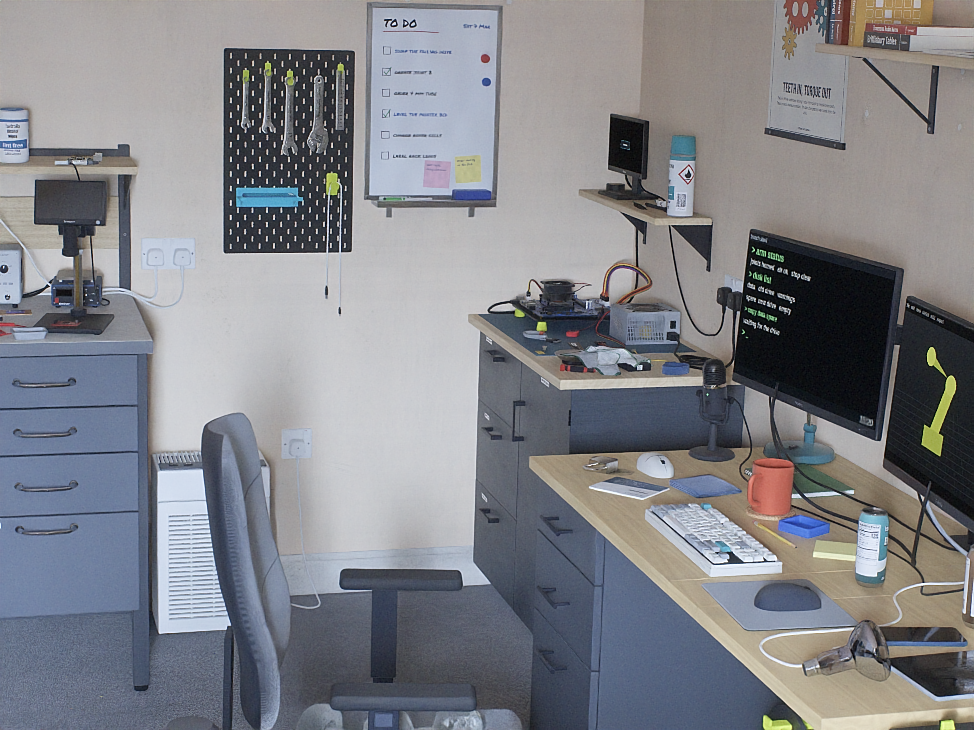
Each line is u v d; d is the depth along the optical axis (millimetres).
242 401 5285
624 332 5003
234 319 5232
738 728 3890
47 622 5141
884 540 3247
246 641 2987
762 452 4185
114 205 5042
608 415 4598
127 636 5053
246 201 5157
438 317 5385
